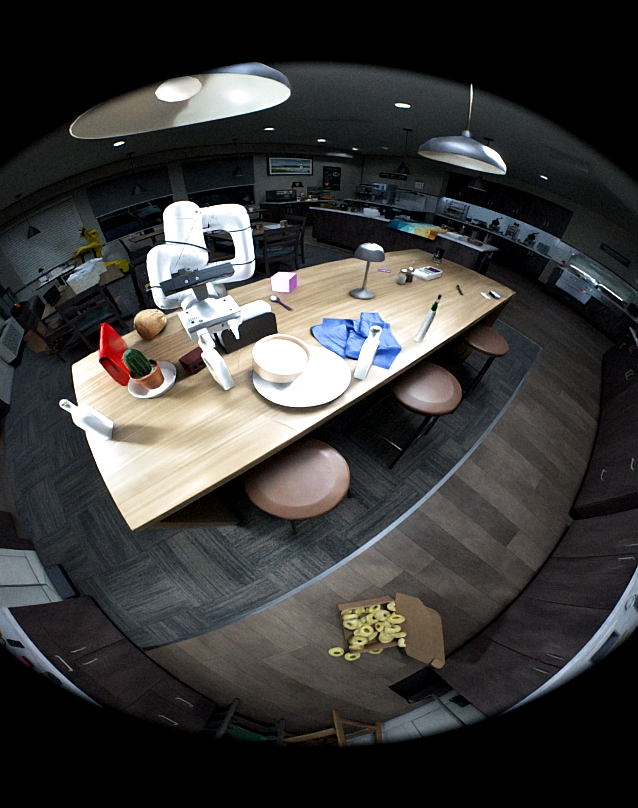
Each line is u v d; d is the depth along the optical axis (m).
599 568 0.446
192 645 0.687
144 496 0.470
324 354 0.685
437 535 1.165
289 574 1.054
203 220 0.396
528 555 0.994
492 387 1.803
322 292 0.942
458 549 1.099
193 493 0.484
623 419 1.113
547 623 0.376
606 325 2.567
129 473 0.500
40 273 2.303
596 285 2.299
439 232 2.249
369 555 1.118
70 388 1.769
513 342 2.196
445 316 0.875
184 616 0.827
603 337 2.690
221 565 1.066
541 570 0.832
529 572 0.912
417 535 1.175
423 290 1.000
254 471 0.774
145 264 1.832
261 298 0.913
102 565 0.950
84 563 0.926
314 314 0.844
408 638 0.662
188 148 1.717
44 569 0.792
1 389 1.573
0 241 1.116
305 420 0.595
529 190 1.928
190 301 0.418
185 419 0.592
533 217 2.567
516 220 3.125
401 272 0.956
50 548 0.923
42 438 1.449
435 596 0.926
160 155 1.608
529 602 0.637
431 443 1.518
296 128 1.387
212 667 0.579
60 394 1.728
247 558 1.102
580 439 1.487
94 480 1.299
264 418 0.597
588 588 0.390
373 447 1.506
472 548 1.091
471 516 1.217
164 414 0.599
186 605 0.880
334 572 1.062
